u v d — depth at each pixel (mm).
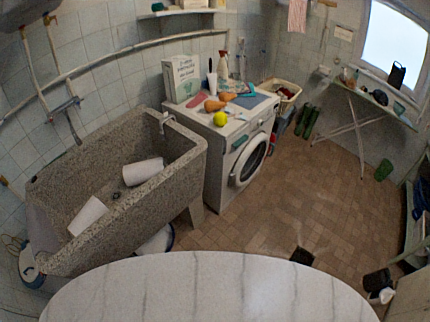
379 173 1505
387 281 608
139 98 993
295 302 402
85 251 460
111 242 560
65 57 522
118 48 710
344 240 1170
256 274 486
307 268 478
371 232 1161
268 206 1471
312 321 339
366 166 1744
